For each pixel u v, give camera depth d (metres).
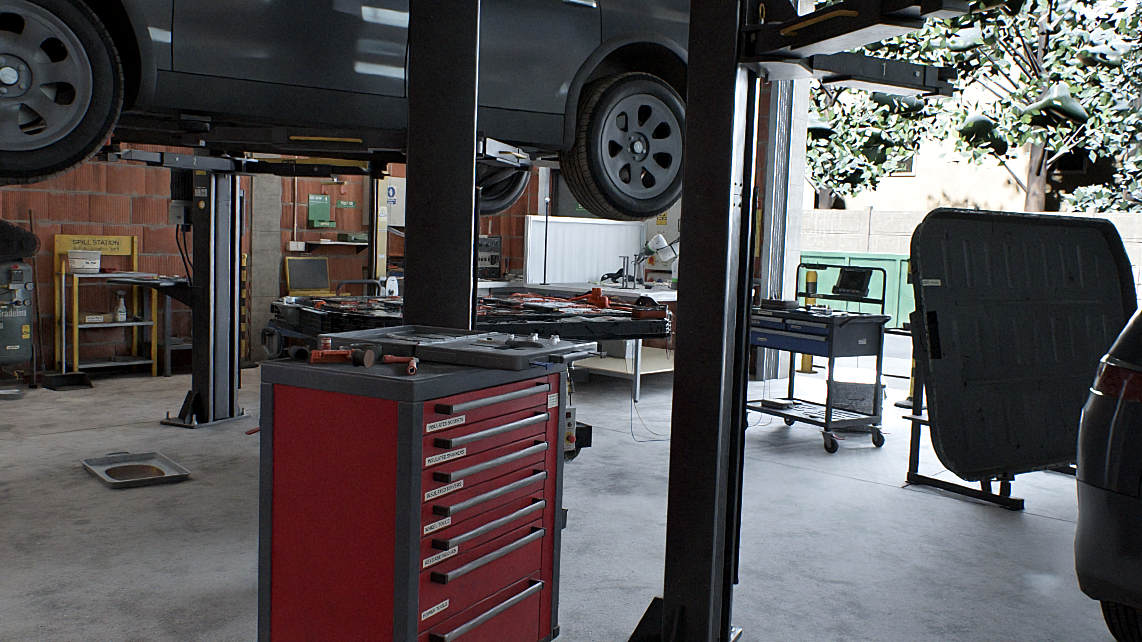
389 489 2.262
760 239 9.791
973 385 5.265
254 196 9.432
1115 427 2.839
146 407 7.066
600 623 3.437
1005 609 3.715
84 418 6.605
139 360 8.386
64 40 3.735
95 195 8.363
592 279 9.474
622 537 4.424
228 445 5.960
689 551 3.036
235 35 4.090
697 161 2.954
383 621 2.291
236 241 6.613
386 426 2.256
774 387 9.126
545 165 6.144
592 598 3.670
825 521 4.797
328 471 2.347
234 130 4.047
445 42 3.871
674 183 5.435
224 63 4.078
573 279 9.280
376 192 8.117
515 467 2.614
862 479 5.681
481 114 4.761
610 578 3.890
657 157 5.576
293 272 9.747
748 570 4.044
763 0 2.971
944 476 5.831
